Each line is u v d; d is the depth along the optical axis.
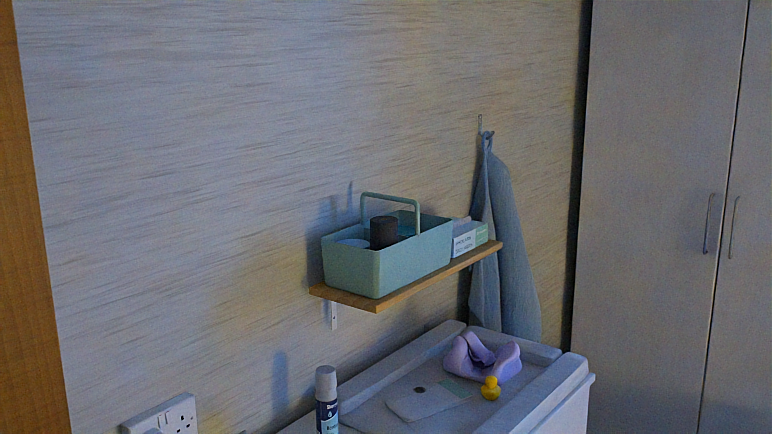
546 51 2.446
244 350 1.543
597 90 2.612
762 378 2.489
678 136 2.480
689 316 2.593
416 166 1.943
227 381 1.518
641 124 2.546
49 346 1.035
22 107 0.952
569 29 2.561
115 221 1.249
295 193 1.591
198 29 1.322
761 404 2.510
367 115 1.746
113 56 1.197
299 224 1.617
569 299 2.962
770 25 2.243
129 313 1.301
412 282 1.660
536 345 1.918
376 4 1.707
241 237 1.486
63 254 1.182
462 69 2.048
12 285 0.980
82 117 1.171
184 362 1.419
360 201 1.710
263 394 1.611
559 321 2.914
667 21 2.420
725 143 2.396
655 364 2.709
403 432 1.582
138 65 1.237
